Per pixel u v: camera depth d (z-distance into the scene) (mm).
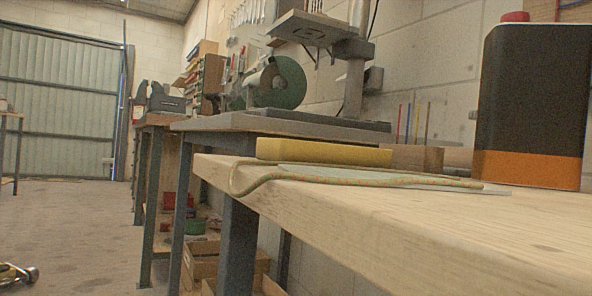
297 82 1149
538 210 189
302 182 222
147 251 1814
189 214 2371
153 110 1918
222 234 472
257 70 2148
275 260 1795
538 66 410
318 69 1549
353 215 146
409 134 1022
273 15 2032
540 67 409
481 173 428
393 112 1090
